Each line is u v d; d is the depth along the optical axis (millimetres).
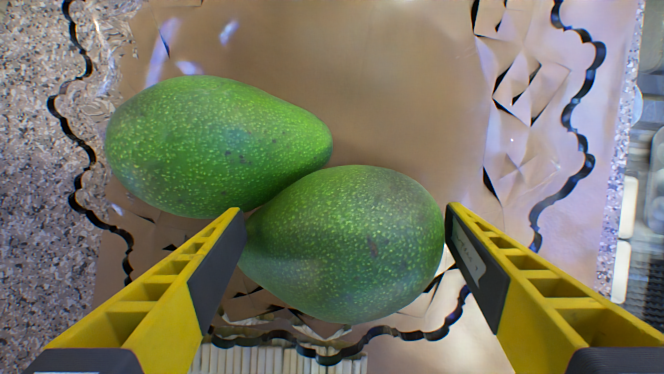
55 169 194
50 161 195
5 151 197
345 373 162
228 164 113
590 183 170
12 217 195
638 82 464
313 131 136
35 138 196
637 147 459
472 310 172
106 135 112
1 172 197
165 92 111
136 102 110
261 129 119
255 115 119
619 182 169
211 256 90
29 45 199
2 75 199
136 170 108
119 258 188
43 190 194
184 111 108
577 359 53
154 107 108
